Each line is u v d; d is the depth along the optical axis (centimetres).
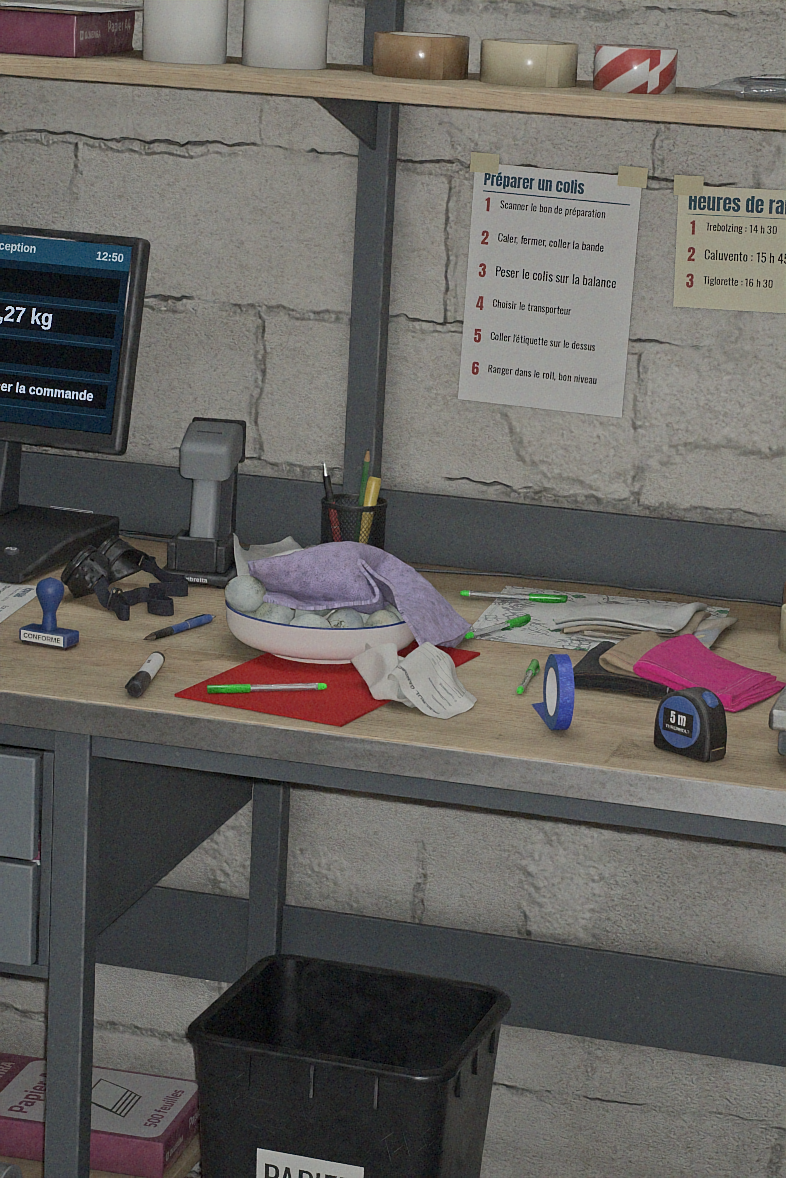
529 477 374.7
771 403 364.3
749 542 367.0
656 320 366.0
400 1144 333.2
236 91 374.4
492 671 329.1
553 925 386.6
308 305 377.8
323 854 393.3
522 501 375.6
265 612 328.6
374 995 359.9
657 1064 386.8
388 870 391.3
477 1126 350.9
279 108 373.3
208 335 382.3
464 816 386.8
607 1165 391.7
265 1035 360.7
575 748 301.2
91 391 369.8
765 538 366.4
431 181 370.0
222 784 375.2
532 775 297.5
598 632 343.5
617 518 370.9
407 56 342.9
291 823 393.6
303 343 379.0
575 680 324.6
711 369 365.4
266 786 387.5
